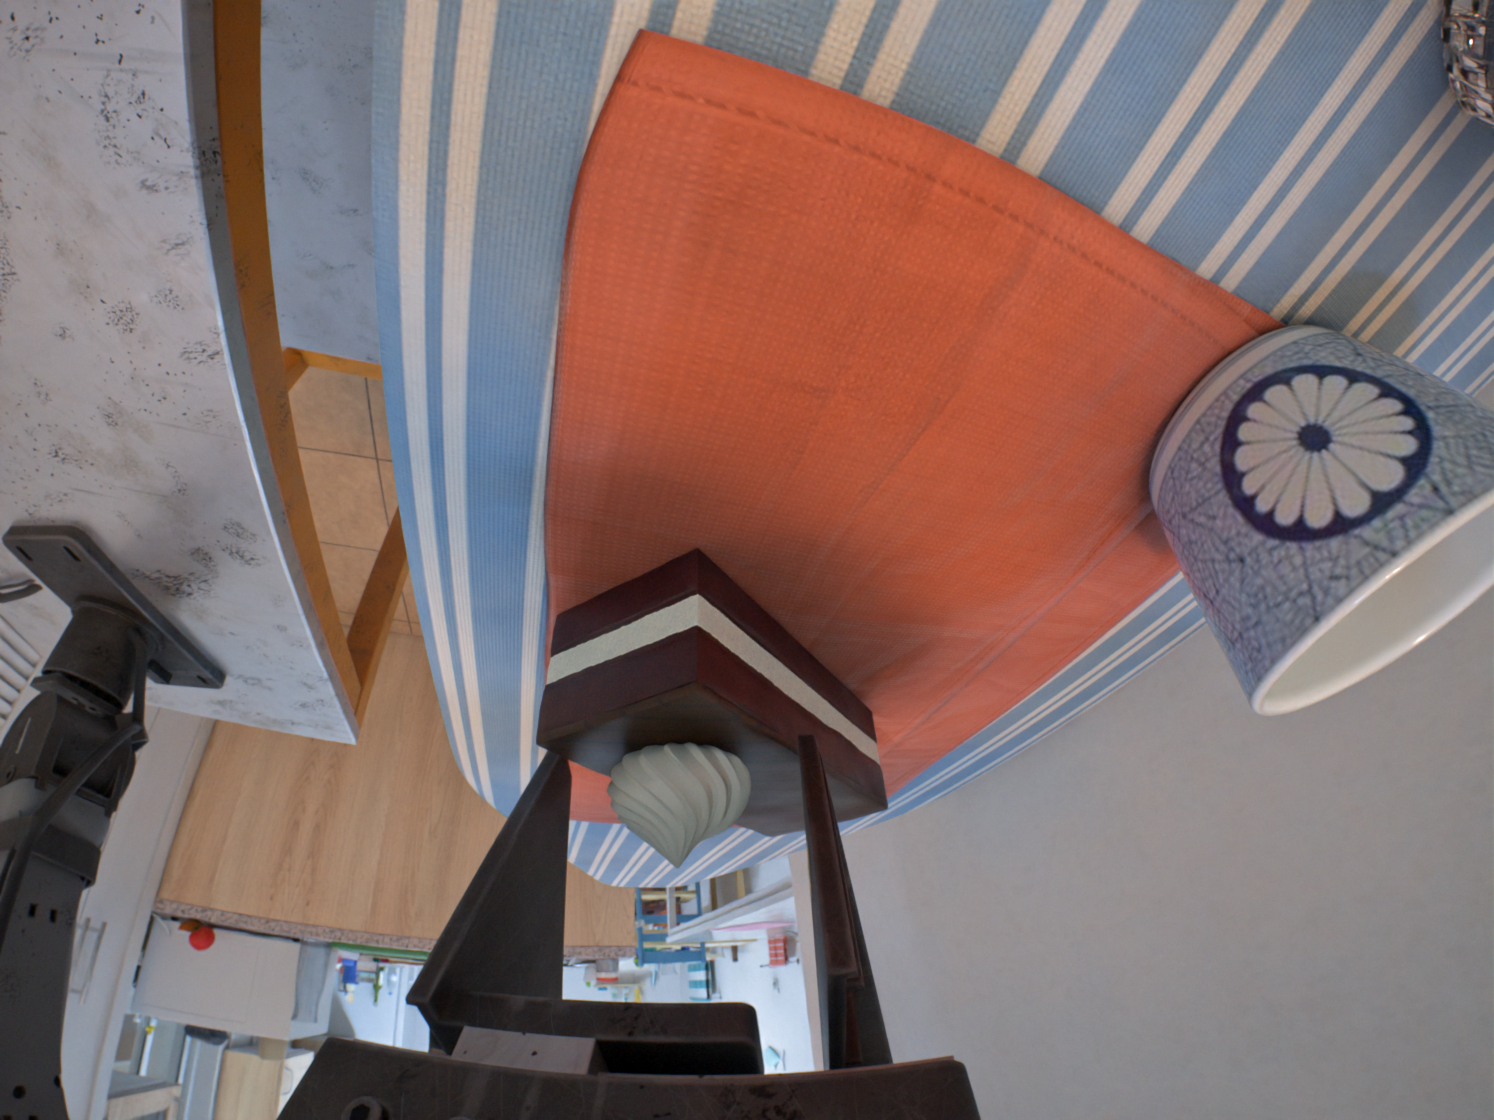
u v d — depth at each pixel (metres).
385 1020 3.186
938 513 0.143
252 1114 1.701
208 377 0.189
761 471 0.128
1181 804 0.241
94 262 0.140
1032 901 0.317
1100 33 0.063
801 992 2.759
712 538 0.143
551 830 0.132
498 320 0.096
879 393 0.114
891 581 0.164
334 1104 0.054
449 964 0.080
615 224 0.083
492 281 0.090
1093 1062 0.241
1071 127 0.075
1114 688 0.262
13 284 0.134
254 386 0.215
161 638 0.307
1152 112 0.072
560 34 0.062
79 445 0.197
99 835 0.214
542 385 0.108
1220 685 0.234
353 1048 0.063
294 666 0.367
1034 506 0.144
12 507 0.213
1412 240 0.084
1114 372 0.111
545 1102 0.059
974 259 0.091
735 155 0.076
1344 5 0.053
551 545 0.141
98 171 0.119
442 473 0.122
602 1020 0.075
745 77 0.067
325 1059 0.061
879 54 0.068
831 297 0.096
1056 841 0.312
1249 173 0.079
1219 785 0.224
